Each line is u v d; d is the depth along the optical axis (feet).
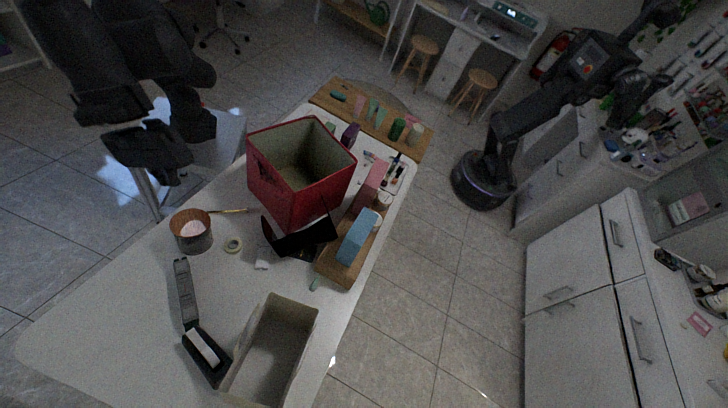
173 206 6.046
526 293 7.096
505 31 10.413
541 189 7.988
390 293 6.341
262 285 3.287
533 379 5.768
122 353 2.692
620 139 7.060
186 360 2.771
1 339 4.432
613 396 4.421
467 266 7.376
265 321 3.103
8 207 5.317
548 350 5.757
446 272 7.083
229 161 4.787
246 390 2.769
